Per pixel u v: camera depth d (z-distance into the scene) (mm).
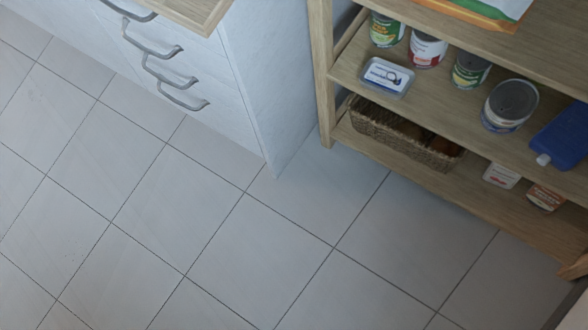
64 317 1945
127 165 1956
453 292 1551
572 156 1069
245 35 1067
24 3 1812
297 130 1643
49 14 1729
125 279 1890
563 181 1097
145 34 1303
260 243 1755
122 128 1985
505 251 1525
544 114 1127
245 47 1095
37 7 1747
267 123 1423
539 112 1130
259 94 1279
